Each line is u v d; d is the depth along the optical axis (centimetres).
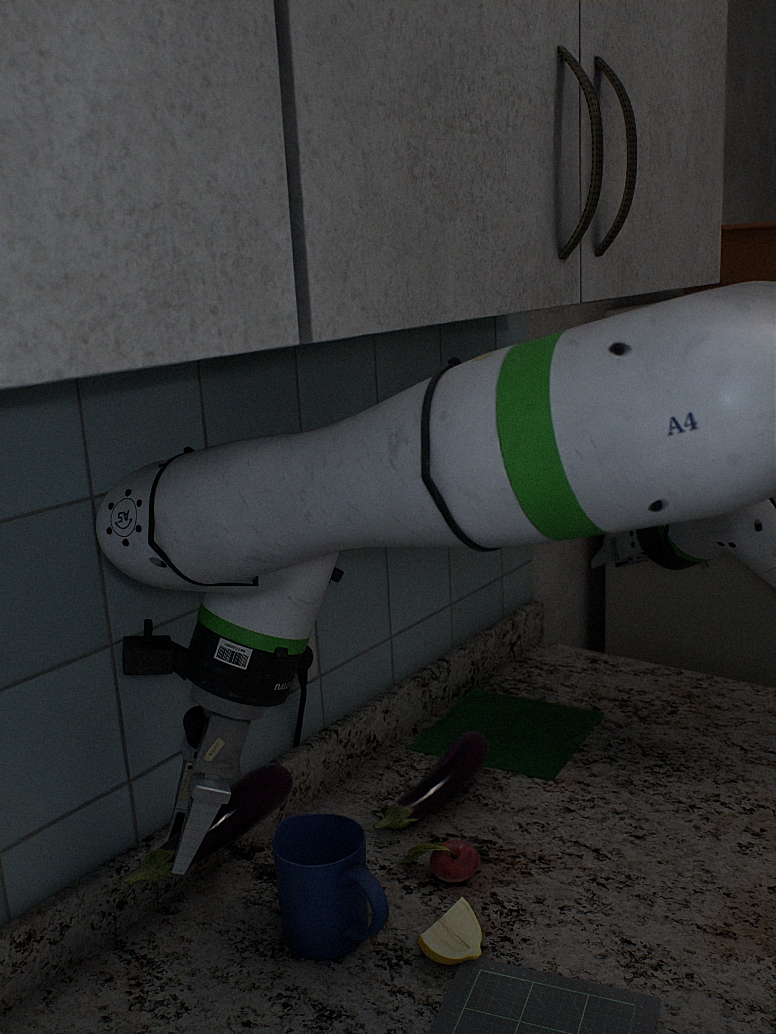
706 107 116.5
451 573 146.2
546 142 87.3
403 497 60.3
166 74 53.6
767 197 246.2
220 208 57.7
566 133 90.0
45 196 48.6
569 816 115.5
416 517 60.7
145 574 75.6
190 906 103.0
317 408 118.0
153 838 103.1
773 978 88.4
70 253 50.0
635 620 179.0
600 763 127.1
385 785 124.6
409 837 113.1
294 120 62.2
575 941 94.6
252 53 58.4
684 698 143.9
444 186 75.6
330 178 65.1
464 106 76.5
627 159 93.1
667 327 51.1
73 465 91.5
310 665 117.5
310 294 64.8
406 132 71.1
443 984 89.9
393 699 134.1
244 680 85.6
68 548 92.0
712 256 123.4
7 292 47.5
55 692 92.6
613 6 94.7
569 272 93.4
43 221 48.6
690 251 117.4
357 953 94.6
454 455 57.1
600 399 51.9
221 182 57.6
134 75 52.0
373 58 67.3
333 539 66.8
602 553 134.1
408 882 105.0
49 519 90.0
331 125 64.6
